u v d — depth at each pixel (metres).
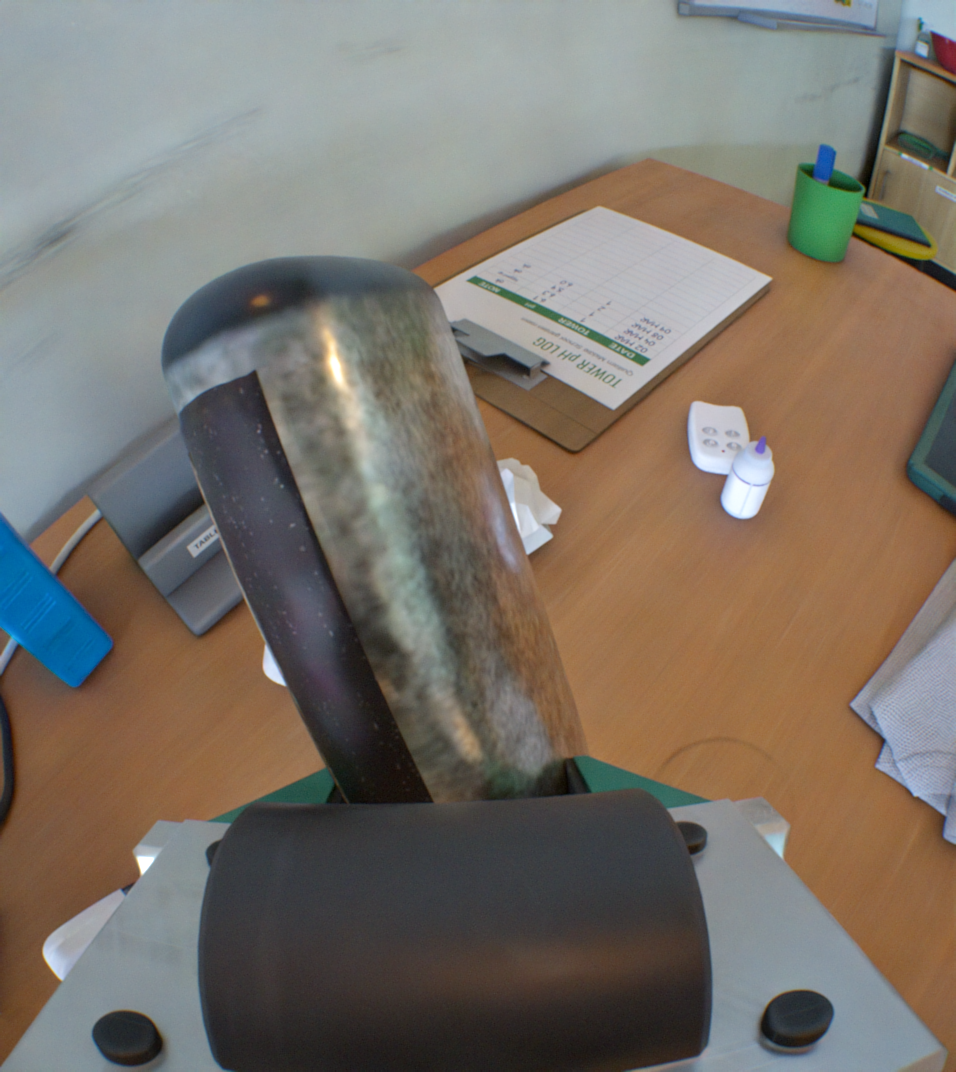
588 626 0.353
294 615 0.093
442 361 0.117
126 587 0.385
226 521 0.092
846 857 0.262
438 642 0.099
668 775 0.301
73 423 0.440
